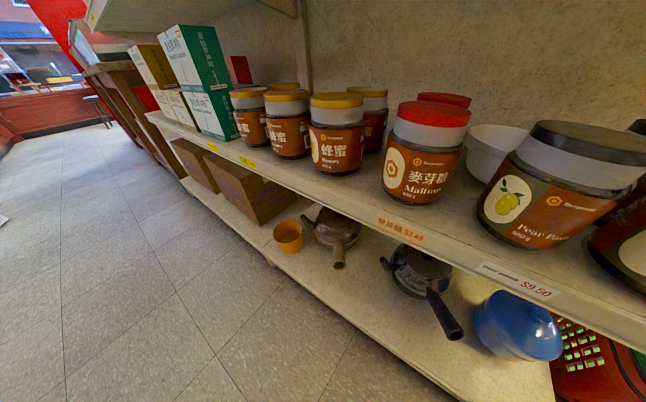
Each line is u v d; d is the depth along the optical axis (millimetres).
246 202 588
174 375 418
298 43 417
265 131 327
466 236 172
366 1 309
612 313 114
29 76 2318
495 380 315
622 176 95
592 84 215
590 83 215
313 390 403
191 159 728
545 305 144
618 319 117
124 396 383
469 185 242
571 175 108
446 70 303
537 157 122
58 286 592
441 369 334
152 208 950
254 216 622
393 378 417
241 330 504
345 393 398
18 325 489
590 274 135
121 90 669
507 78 262
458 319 403
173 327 504
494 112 295
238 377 420
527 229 137
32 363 420
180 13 461
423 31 290
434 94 228
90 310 532
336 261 412
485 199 169
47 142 2036
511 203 141
